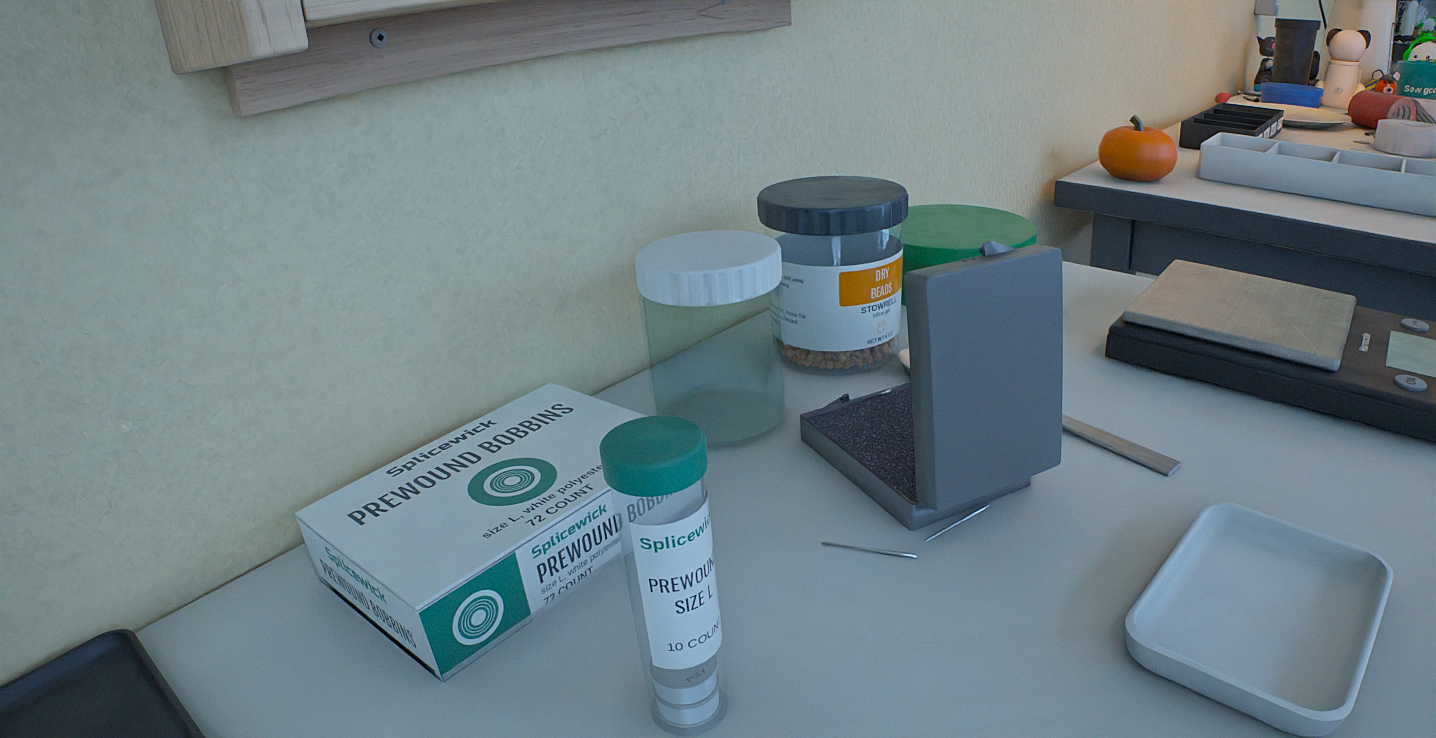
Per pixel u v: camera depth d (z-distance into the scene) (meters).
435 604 0.262
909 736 0.241
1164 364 0.435
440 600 0.263
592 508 0.309
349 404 0.360
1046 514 0.335
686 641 0.230
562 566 0.304
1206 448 0.370
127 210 0.267
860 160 0.612
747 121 0.509
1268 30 1.857
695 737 0.247
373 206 0.344
